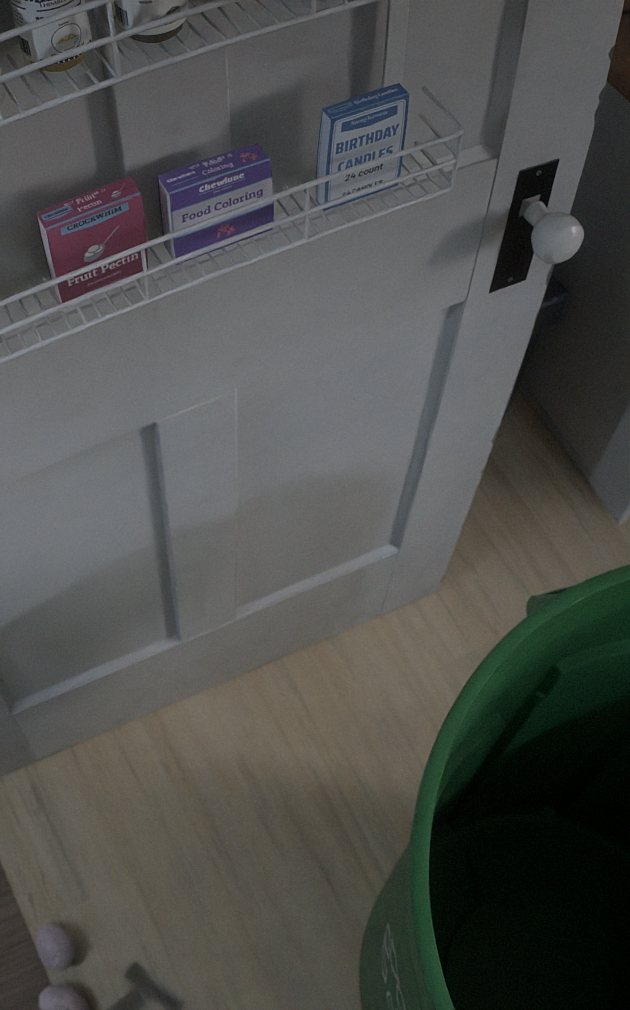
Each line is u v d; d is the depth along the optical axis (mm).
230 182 736
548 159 872
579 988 1469
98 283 792
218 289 907
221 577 1422
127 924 1677
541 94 792
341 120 710
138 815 1736
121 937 1672
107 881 1708
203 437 1109
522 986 1489
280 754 1724
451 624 1740
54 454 1046
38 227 792
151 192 781
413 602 1767
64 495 1138
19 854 1752
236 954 1627
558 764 1386
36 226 790
